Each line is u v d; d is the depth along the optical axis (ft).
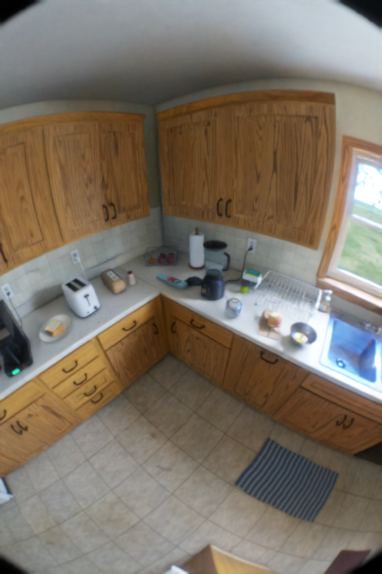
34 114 2.071
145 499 2.679
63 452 3.370
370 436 2.038
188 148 3.320
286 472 2.977
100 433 4.076
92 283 4.924
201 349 4.694
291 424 3.645
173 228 6.204
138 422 4.472
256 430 4.143
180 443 4.000
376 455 1.946
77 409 3.683
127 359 4.597
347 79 1.089
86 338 3.343
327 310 3.607
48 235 2.942
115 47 1.127
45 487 2.300
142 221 5.797
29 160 2.053
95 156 2.978
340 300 3.532
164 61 1.782
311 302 3.902
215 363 4.587
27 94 1.452
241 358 3.797
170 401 5.052
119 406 4.847
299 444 3.552
